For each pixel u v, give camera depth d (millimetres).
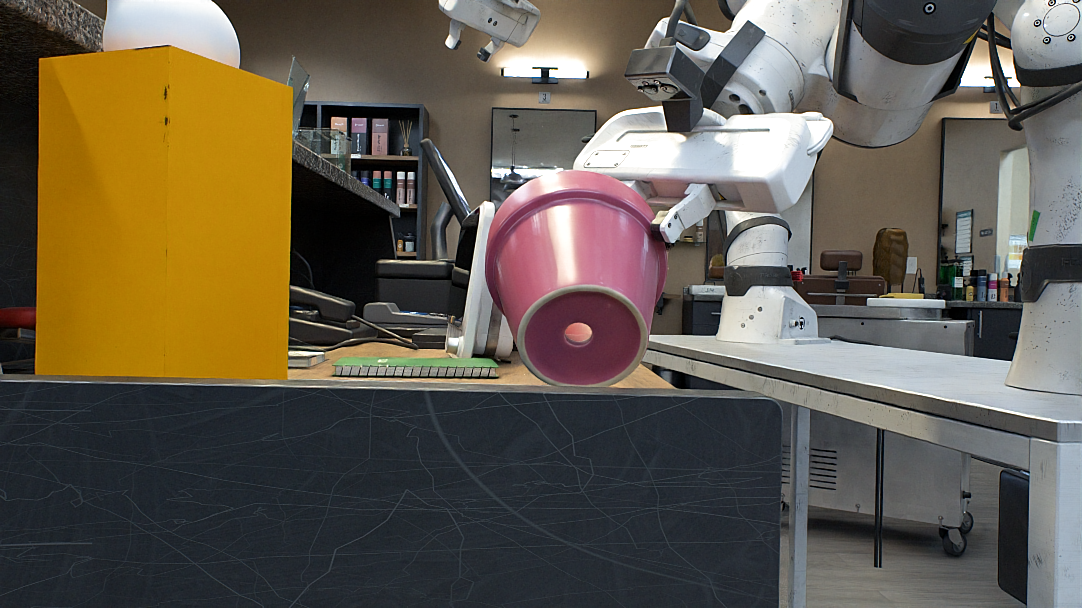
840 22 672
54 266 555
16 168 884
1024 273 876
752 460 463
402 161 5726
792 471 1849
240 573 462
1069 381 816
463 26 1389
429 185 5957
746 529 464
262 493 462
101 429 461
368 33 5942
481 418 462
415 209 5746
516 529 463
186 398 461
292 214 1857
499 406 462
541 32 5948
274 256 603
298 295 1205
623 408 462
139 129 526
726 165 628
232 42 582
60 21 631
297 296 1205
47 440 461
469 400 462
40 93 560
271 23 5937
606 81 5955
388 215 2103
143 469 461
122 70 531
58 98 553
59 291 554
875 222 5978
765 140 628
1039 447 648
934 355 1351
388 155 5662
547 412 462
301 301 1206
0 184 859
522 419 462
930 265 5984
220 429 461
